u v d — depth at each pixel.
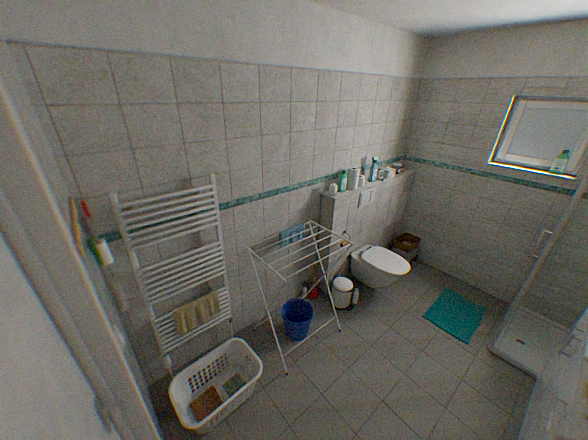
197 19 1.221
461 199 2.697
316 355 2.064
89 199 1.198
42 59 0.948
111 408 0.810
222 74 1.378
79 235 0.839
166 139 1.316
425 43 2.504
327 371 1.949
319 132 2.003
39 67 0.950
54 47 0.957
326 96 1.914
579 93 1.886
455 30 2.194
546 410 1.307
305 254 2.478
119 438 0.919
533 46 2.005
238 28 1.354
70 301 0.688
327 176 2.263
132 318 1.556
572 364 1.306
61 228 0.621
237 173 1.661
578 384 1.076
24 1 0.880
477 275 2.783
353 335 2.240
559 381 1.353
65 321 0.687
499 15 1.748
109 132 1.155
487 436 1.600
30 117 0.800
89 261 0.990
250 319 2.296
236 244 1.875
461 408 1.739
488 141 2.384
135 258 1.362
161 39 1.161
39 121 0.990
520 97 2.216
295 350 2.101
